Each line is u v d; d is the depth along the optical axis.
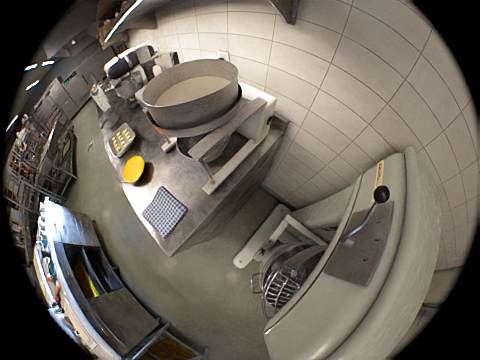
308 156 0.618
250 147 0.498
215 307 0.837
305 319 0.142
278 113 0.551
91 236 0.783
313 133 0.501
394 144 0.255
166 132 0.262
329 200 0.569
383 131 0.267
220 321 0.761
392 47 0.085
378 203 0.162
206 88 0.321
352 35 0.144
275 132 0.571
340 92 0.302
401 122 0.196
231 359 0.464
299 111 0.470
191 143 0.518
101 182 1.285
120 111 0.658
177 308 0.785
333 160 0.519
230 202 0.586
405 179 0.164
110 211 1.142
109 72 0.380
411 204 0.117
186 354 0.365
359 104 0.281
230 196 0.508
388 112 0.218
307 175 0.729
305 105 0.431
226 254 1.081
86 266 0.488
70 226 0.541
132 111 0.645
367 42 0.130
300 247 0.724
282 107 0.511
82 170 1.338
